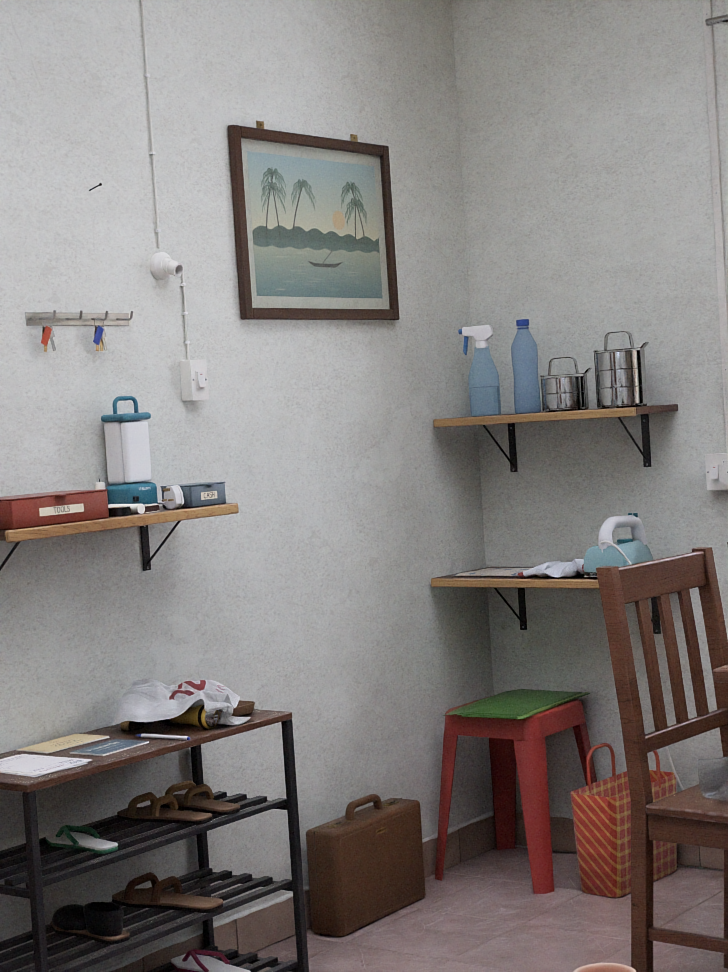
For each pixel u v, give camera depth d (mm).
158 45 3959
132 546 3856
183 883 3891
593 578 4452
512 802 4919
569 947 4025
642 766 3469
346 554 4463
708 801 3450
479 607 4942
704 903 4302
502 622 4953
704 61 4450
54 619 3669
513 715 4501
